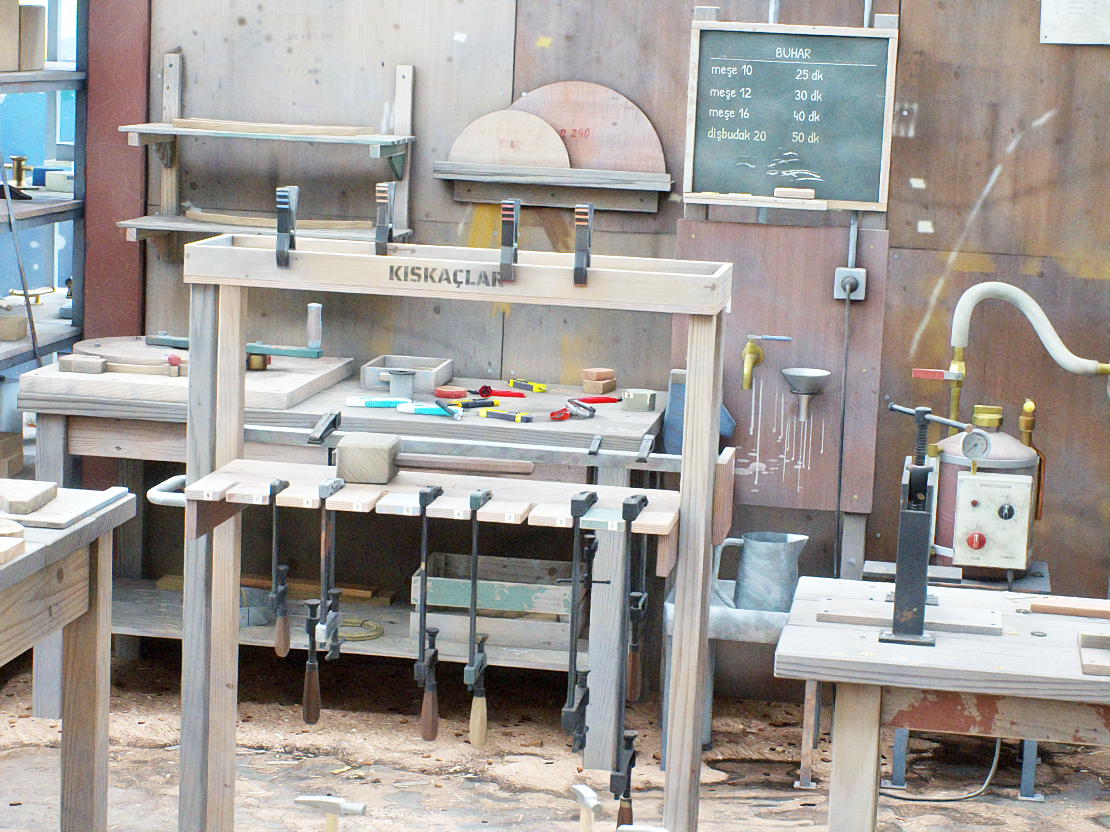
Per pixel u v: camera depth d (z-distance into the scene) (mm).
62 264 10072
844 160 6163
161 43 6746
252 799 5773
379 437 4345
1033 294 6479
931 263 6509
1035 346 6497
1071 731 4051
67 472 6214
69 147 7510
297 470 4373
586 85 6564
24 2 9944
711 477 4343
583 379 6695
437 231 6700
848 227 6529
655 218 6605
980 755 6377
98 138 6779
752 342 6190
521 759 6178
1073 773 6268
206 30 6722
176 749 6129
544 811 5781
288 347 6371
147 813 5640
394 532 6836
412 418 6015
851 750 4091
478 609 6577
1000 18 6395
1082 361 6049
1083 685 3937
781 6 6476
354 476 4270
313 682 4580
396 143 6414
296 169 6737
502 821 5696
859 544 6306
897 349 6554
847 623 4215
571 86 6570
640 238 6618
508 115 6576
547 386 6635
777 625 5996
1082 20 6356
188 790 4393
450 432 5979
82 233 6900
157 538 6946
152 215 6747
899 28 6438
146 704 6453
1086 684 3936
